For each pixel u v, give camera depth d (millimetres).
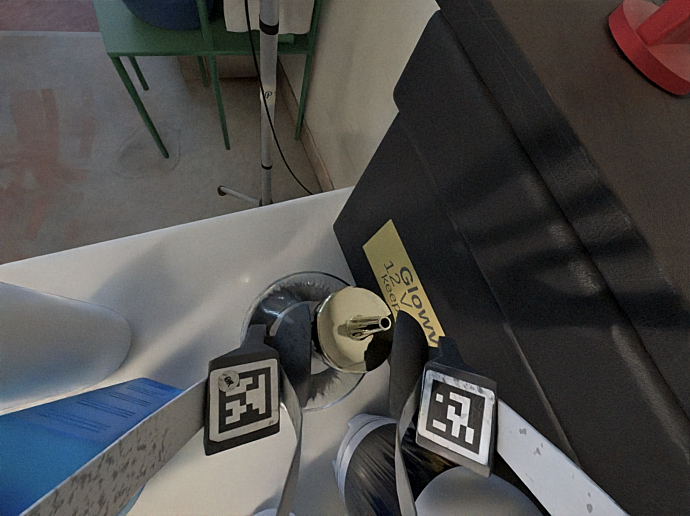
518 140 97
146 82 1079
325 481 232
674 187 87
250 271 268
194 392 67
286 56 1108
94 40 1071
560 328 101
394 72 589
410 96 133
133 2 629
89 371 174
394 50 570
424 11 479
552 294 100
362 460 179
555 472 52
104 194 908
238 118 1149
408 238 180
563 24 102
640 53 104
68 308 157
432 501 119
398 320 103
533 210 97
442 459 143
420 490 127
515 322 117
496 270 118
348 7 664
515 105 92
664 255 73
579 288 91
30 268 219
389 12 552
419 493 126
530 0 100
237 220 281
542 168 90
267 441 229
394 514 129
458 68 107
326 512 225
